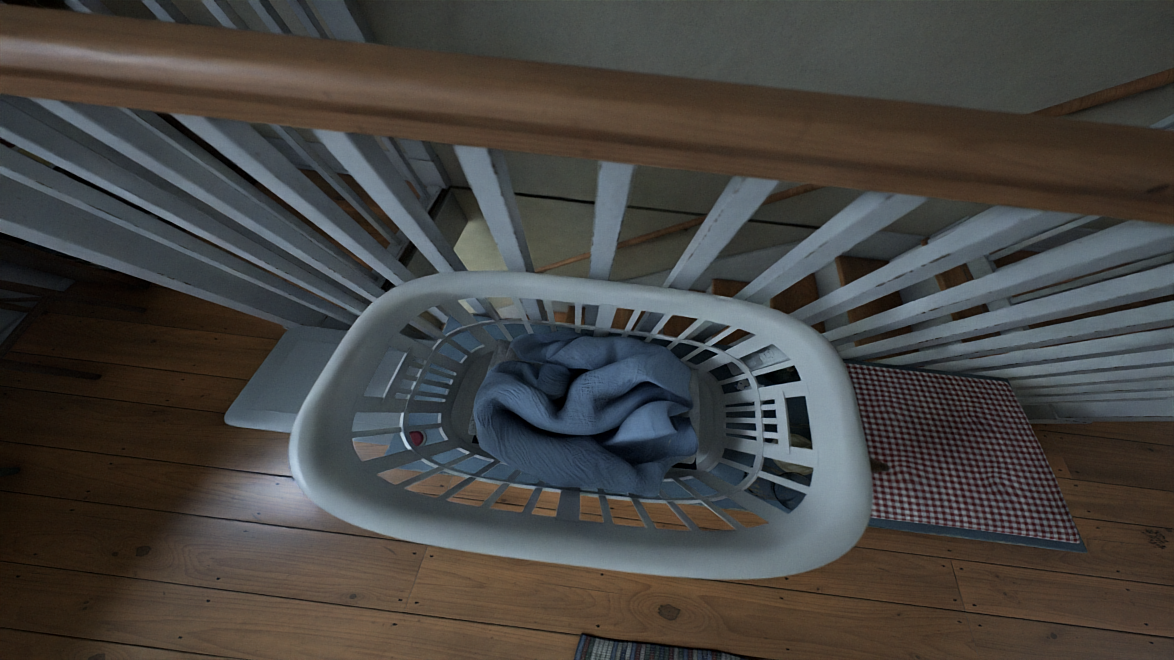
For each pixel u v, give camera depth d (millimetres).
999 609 784
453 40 872
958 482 466
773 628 748
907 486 464
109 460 849
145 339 1012
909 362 630
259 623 712
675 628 740
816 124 181
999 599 794
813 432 338
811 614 763
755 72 861
